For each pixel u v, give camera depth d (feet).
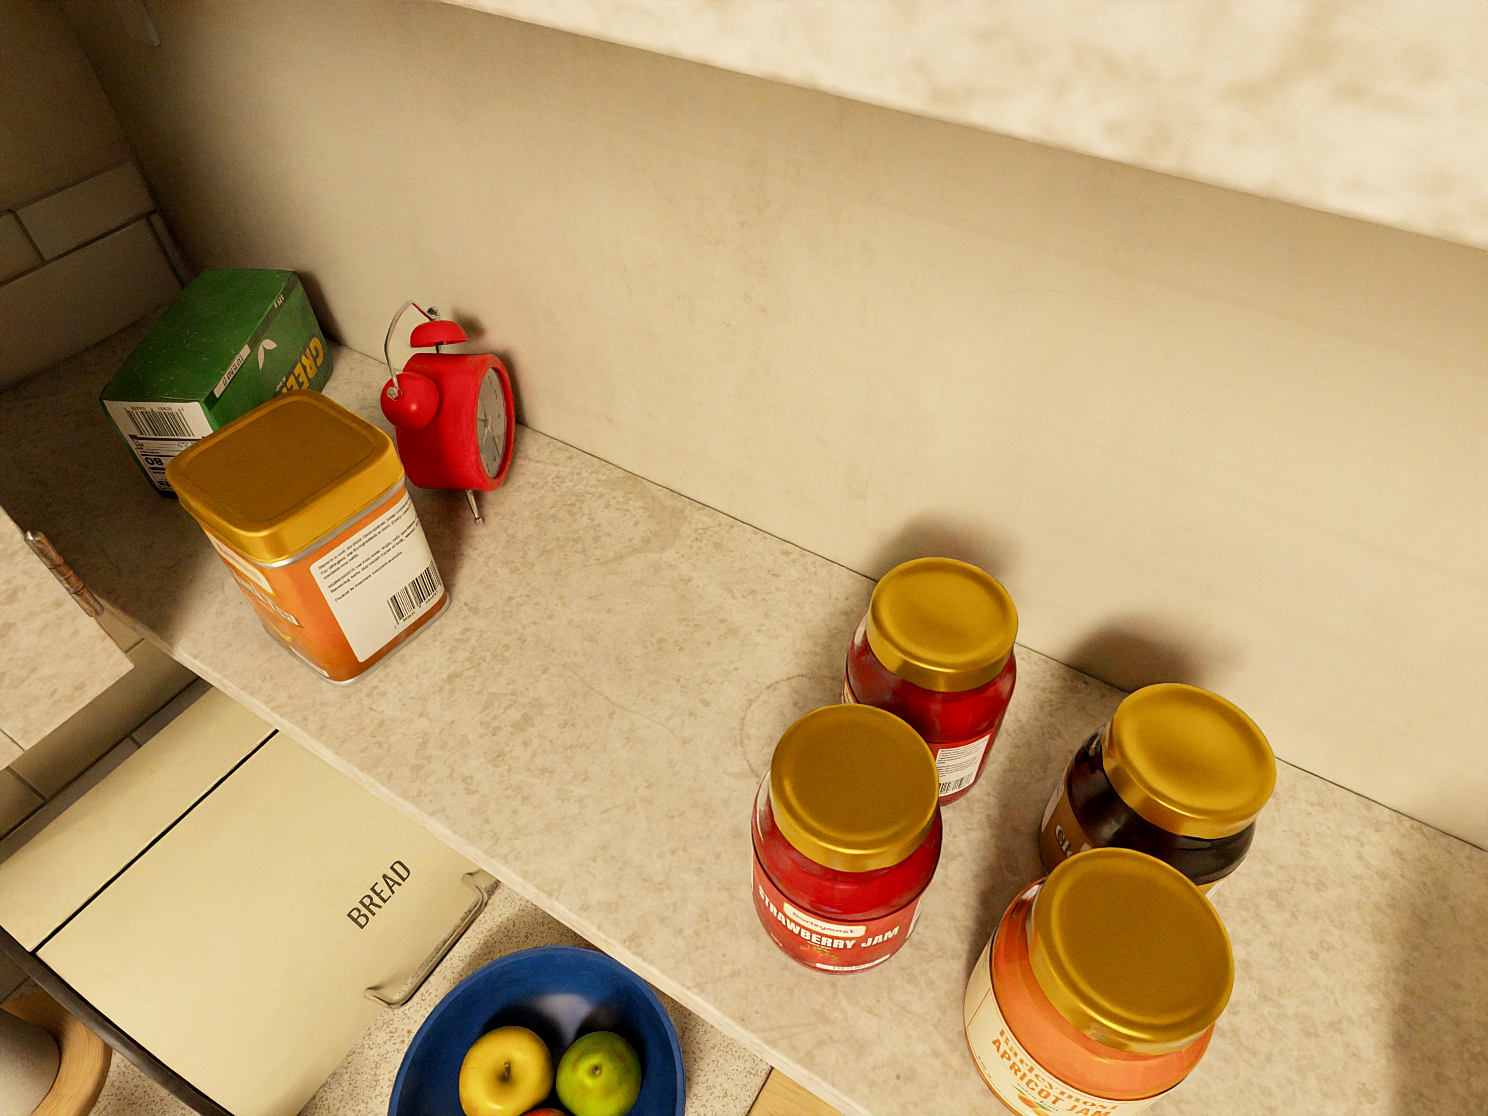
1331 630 1.270
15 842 2.594
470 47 1.426
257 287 1.933
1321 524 1.178
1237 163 0.262
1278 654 1.343
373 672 1.591
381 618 1.549
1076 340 1.196
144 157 2.174
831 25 0.299
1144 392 1.192
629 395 1.768
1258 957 1.264
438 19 1.425
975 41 0.279
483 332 1.893
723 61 0.329
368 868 2.611
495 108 1.480
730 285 1.453
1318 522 1.178
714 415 1.673
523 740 1.499
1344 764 1.408
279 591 1.392
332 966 2.528
